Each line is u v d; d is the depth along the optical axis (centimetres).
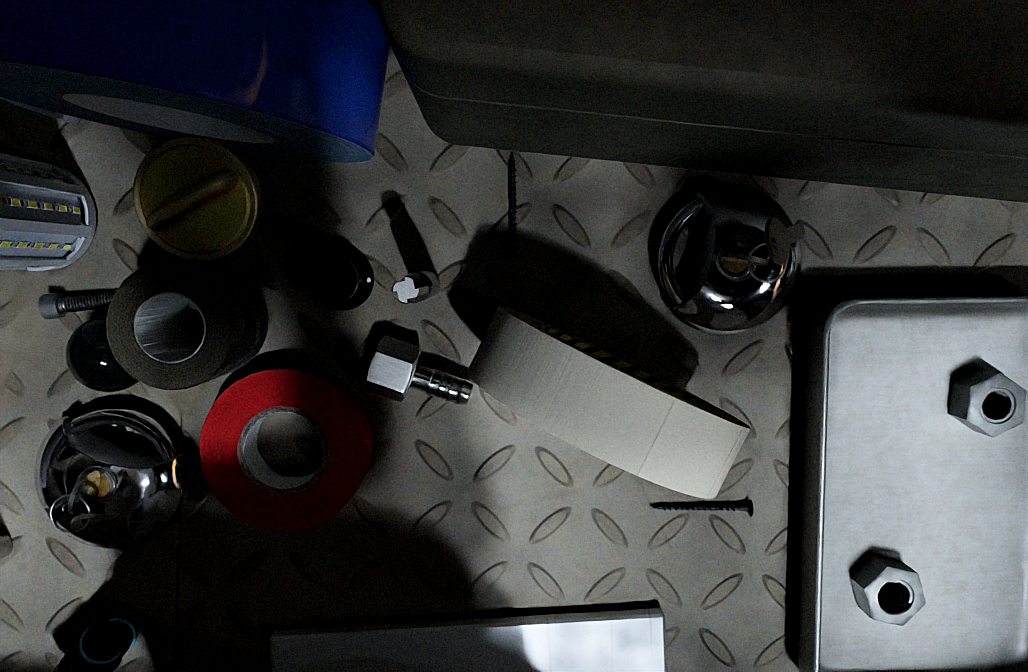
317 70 24.2
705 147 29.8
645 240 36.4
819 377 34.4
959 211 36.6
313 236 36.1
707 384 37.1
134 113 30.6
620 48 20.9
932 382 36.9
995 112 21.4
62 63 20.9
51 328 36.2
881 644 38.0
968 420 35.6
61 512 34.3
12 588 37.2
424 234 36.2
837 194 36.4
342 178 35.9
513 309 33.5
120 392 36.5
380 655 36.9
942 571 37.7
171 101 23.5
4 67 22.1
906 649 38.1
